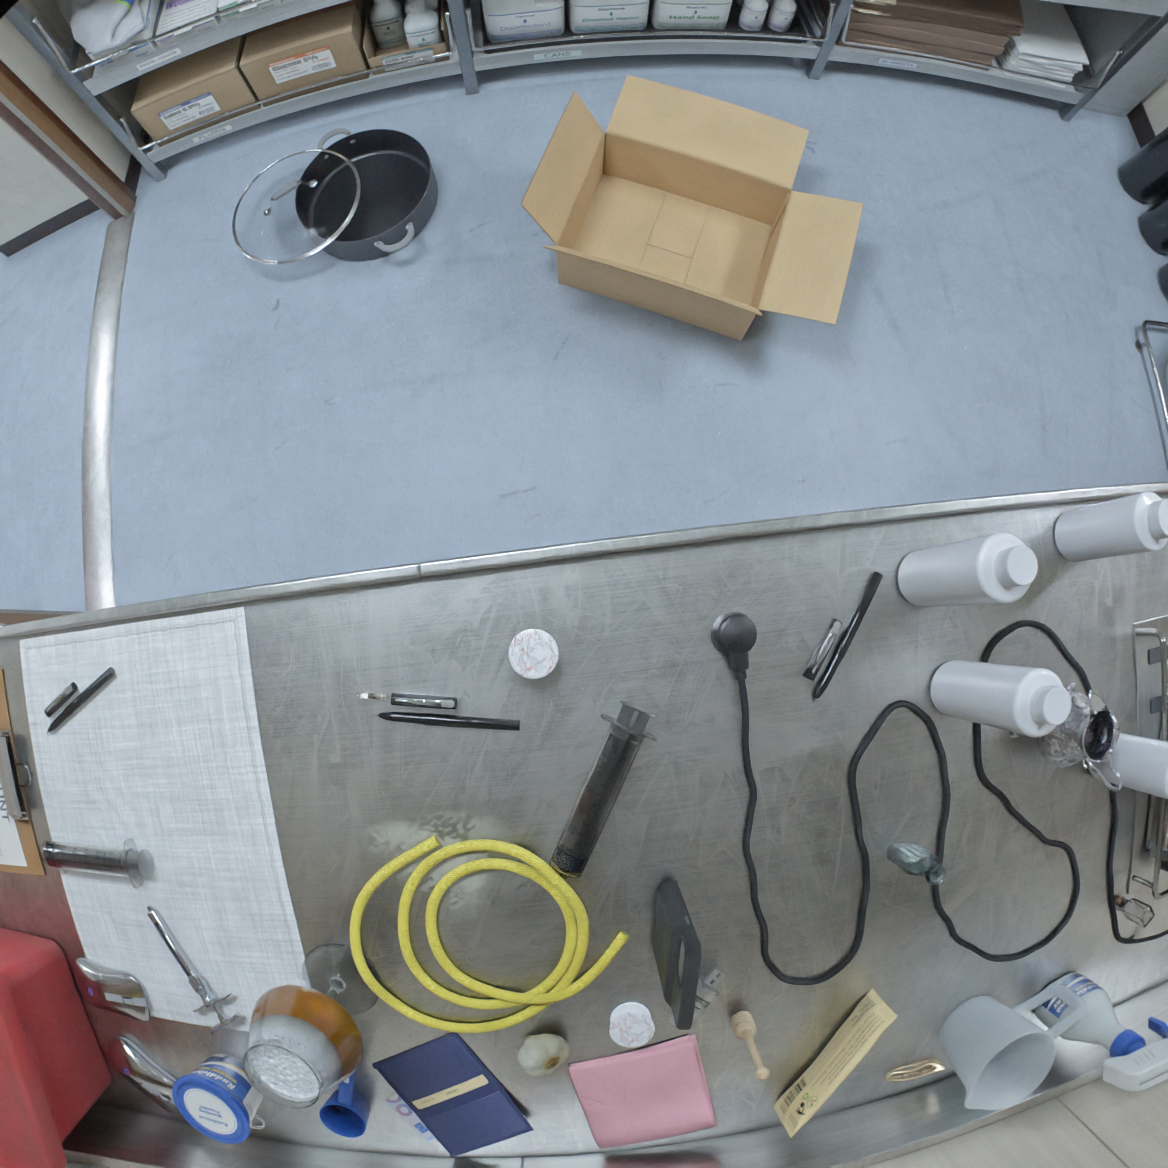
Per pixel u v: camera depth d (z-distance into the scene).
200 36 1.107
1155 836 0.636
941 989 0.655
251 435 1.601
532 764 0.664
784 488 1.596
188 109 1.393
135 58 1.125
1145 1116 0.484
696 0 1.374
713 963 0.657
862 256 1.615
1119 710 0.664
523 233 1.616
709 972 0.657
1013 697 0.510
